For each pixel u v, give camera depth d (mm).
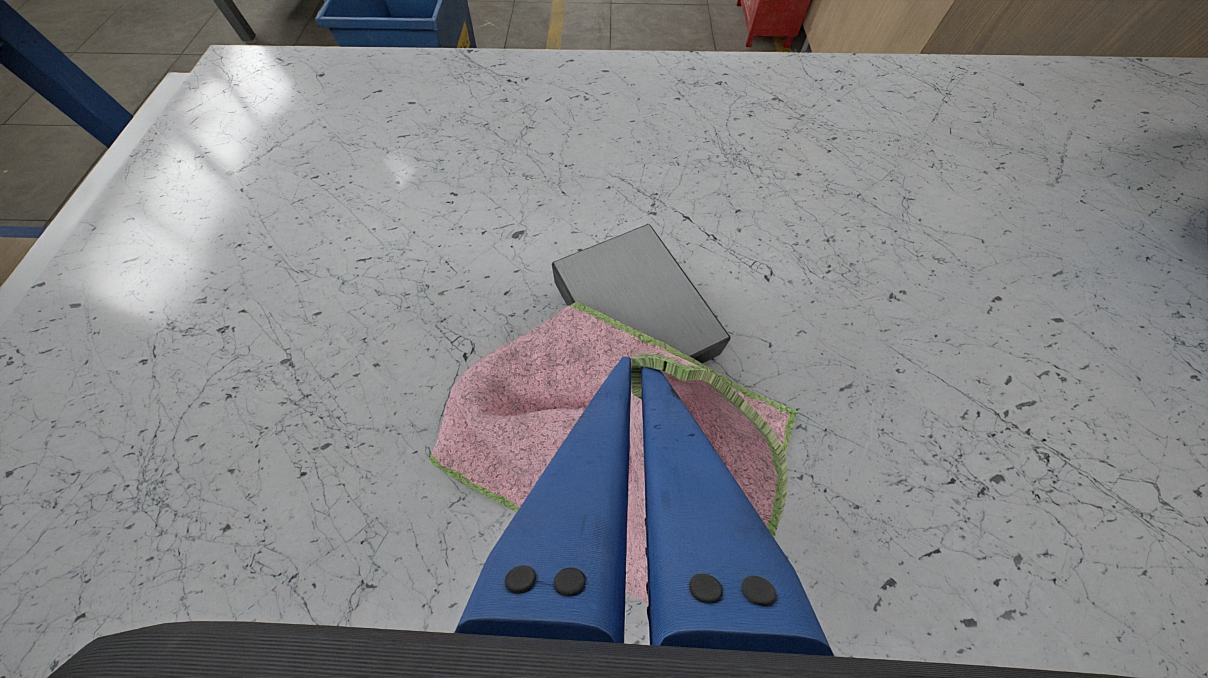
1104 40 716
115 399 302
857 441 290
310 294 342
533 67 480
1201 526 267
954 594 250
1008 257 362
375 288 345
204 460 283
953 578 253
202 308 336
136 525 265
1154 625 243
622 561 68
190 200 387
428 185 397
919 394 306
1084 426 296
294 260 357
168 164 408
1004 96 460
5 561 256
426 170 406
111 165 412
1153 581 253
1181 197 394
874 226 377
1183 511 271
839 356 319
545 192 394
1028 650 238
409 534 263
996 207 387
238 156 414
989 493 275
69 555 257
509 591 57
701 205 387
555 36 1971
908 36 1188
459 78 471
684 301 305
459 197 390
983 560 258
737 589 56
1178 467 283
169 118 439
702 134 431
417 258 359
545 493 78
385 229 373
